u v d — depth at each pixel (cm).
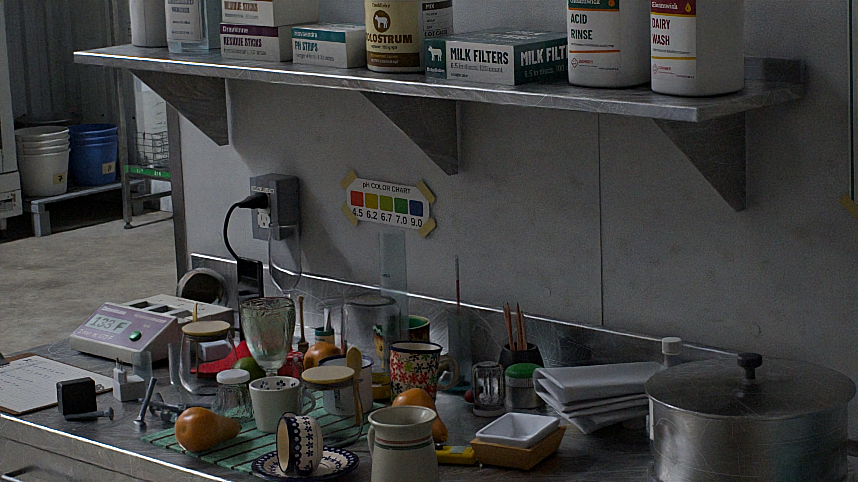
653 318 322.2
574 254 330.8
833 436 262.6
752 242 306.6
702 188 311.1
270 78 332.3
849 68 289.1
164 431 313.4
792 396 262.7
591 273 328.9
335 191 366.3
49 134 896.4
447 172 342.2
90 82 963.7
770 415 256.8
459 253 348.2
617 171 321.7
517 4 329.3
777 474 259.4
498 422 297.2
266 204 369.6
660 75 287.2
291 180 370.7
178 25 355.4
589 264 328.8
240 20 345.3
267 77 332.7
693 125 293.0
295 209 372.3
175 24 355.8
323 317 370.7
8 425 325.6
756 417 256.5
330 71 326.5
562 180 329.6
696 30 281.4
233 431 306.2
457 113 342.6
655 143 315.6
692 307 316.5
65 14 967.2
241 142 381.2
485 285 345.4
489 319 342.7
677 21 282.9
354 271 366.7
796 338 304.4
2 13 871.0
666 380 272.9
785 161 300.0
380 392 325.6
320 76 324.2
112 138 925.3
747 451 258.8
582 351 329.9
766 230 304.5
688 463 263.2
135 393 332.2
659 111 280.0
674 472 265.6
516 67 302.1
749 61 299.0
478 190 342.5
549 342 334.4
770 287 305.9
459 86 304.5
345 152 362.7
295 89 368.5
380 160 357.1
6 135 880.0
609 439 302.6
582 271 330.3
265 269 379.2
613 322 327.9
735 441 258.9
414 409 283.1
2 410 328.3
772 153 301.2
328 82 323.3
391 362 317.3
